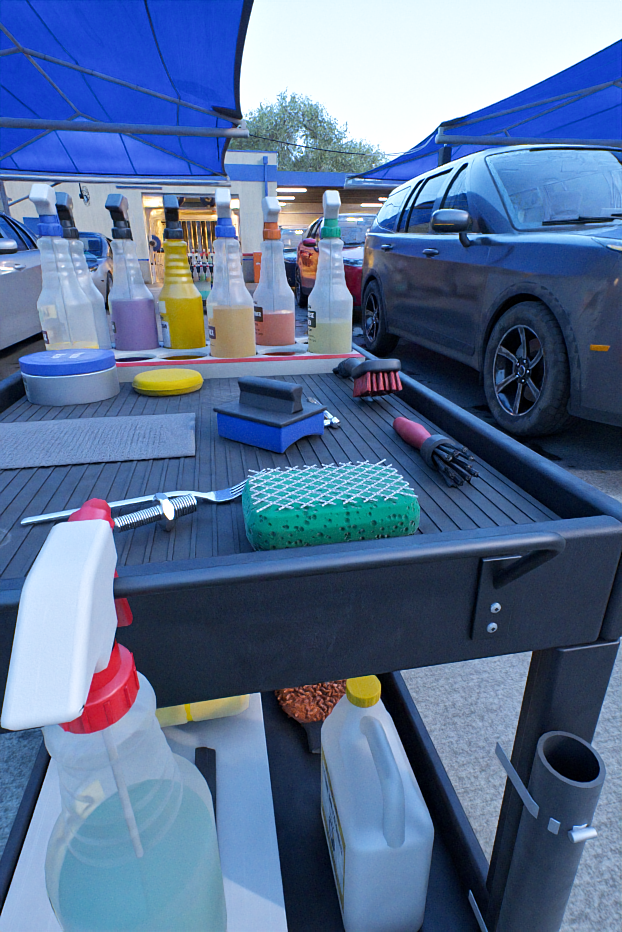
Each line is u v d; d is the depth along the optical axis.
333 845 0.674
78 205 17.504
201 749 0.779
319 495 0.363
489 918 0.539
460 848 0.688
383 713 0.664
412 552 0.246
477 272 3.227
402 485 0.382
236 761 0.780
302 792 0.808
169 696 0.330
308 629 0.331
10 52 7.311
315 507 0.350
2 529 0.401
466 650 0.366
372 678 0.668
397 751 0.647
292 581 0.314
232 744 0.807
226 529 0.398
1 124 7.570
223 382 0.861
